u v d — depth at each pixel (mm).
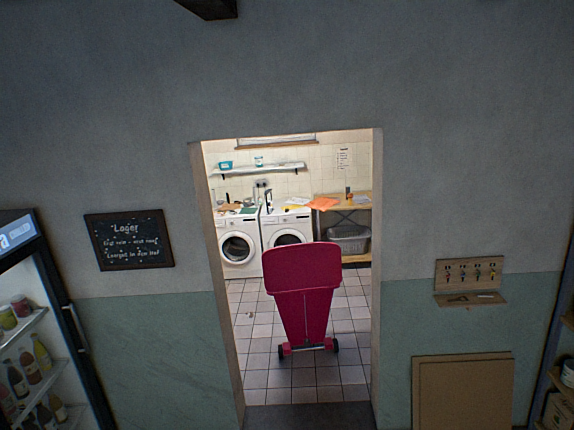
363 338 3264
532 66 1560
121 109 1656
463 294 1983
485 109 1630
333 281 2824
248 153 4438
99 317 2096
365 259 4319
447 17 1495
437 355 2152
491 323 2067
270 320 3614
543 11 1482
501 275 1948
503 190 1771
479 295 1945
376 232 1995
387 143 1694
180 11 1503
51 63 1587
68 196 1820
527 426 2360
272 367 3021
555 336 2004
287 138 4522
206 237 1935
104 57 1574
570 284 1878
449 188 1772
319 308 3000
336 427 2461
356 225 4775
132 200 1822
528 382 2228
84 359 2077
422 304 2026
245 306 3874
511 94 1604
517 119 1644
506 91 1600
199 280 1993
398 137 1683
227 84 1608
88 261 1959
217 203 4509
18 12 1514
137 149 1724
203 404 2343
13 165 1764
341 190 4597
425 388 2184
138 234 1873
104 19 1519
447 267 1918
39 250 1790
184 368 2231
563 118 1639
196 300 2041
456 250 1898
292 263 2751
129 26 1527
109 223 1852
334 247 2741
